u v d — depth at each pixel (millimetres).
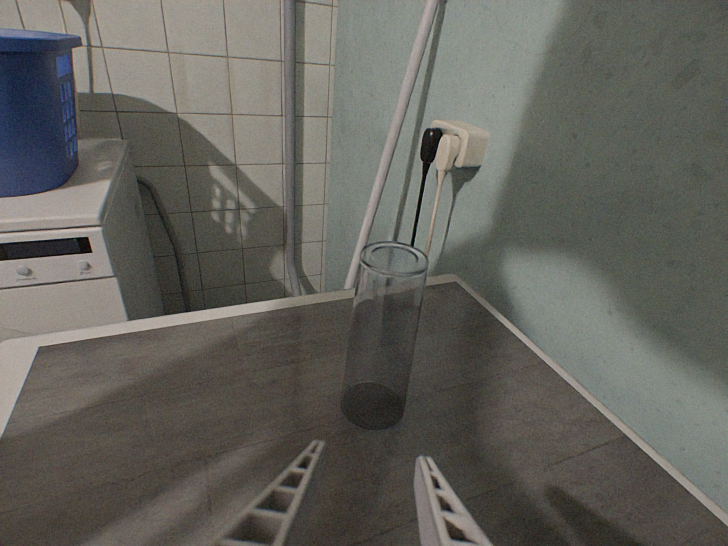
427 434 334
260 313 459
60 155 722
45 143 679
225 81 1128
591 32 457
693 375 404
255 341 416
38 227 631
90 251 676
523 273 602
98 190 746
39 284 680
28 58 599
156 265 1324
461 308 504
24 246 634
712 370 387
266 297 1557
